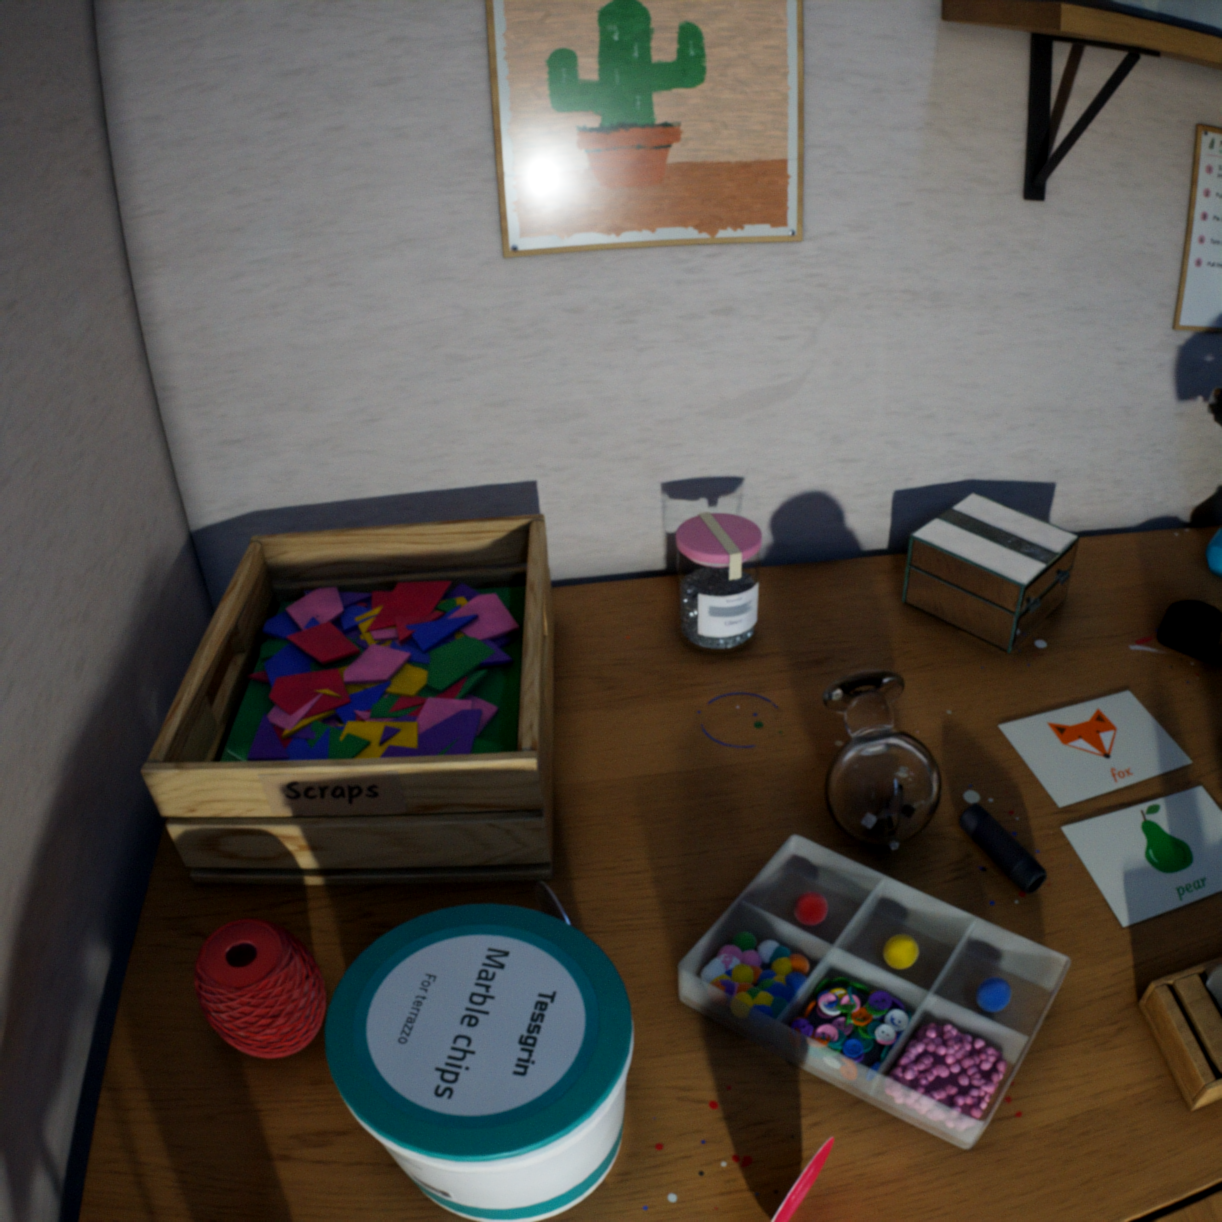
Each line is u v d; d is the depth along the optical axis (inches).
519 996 16.73
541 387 32.81
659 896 24.29
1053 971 21.28
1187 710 28.91
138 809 26.46
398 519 34.84
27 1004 17.75
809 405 34.42
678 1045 20.53
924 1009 20.84
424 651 29.32
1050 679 30.76
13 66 18.69
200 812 23.01
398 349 31.34
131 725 26.85
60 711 22.25
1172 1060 18.27
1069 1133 17.49
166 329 29.55
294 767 22.32
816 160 29.43
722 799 27.12
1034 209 30.97
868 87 28.12
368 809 23.09
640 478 35.22
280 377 31.22
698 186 29.40
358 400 32.12
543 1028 16.14
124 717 26.40
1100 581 35.56
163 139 25.98
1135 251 32.14
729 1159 18.00
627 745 29.15
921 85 28.18
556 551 36.45
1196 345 34.64
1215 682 29.98
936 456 36.21
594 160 28.54
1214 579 35.40
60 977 19.63
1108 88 24.23
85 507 24.85
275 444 32.53
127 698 26.80
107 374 26.62
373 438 32.98
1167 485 38.33
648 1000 21.62
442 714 26.61
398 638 30.08
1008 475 37.07
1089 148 29.74
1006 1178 16.84
